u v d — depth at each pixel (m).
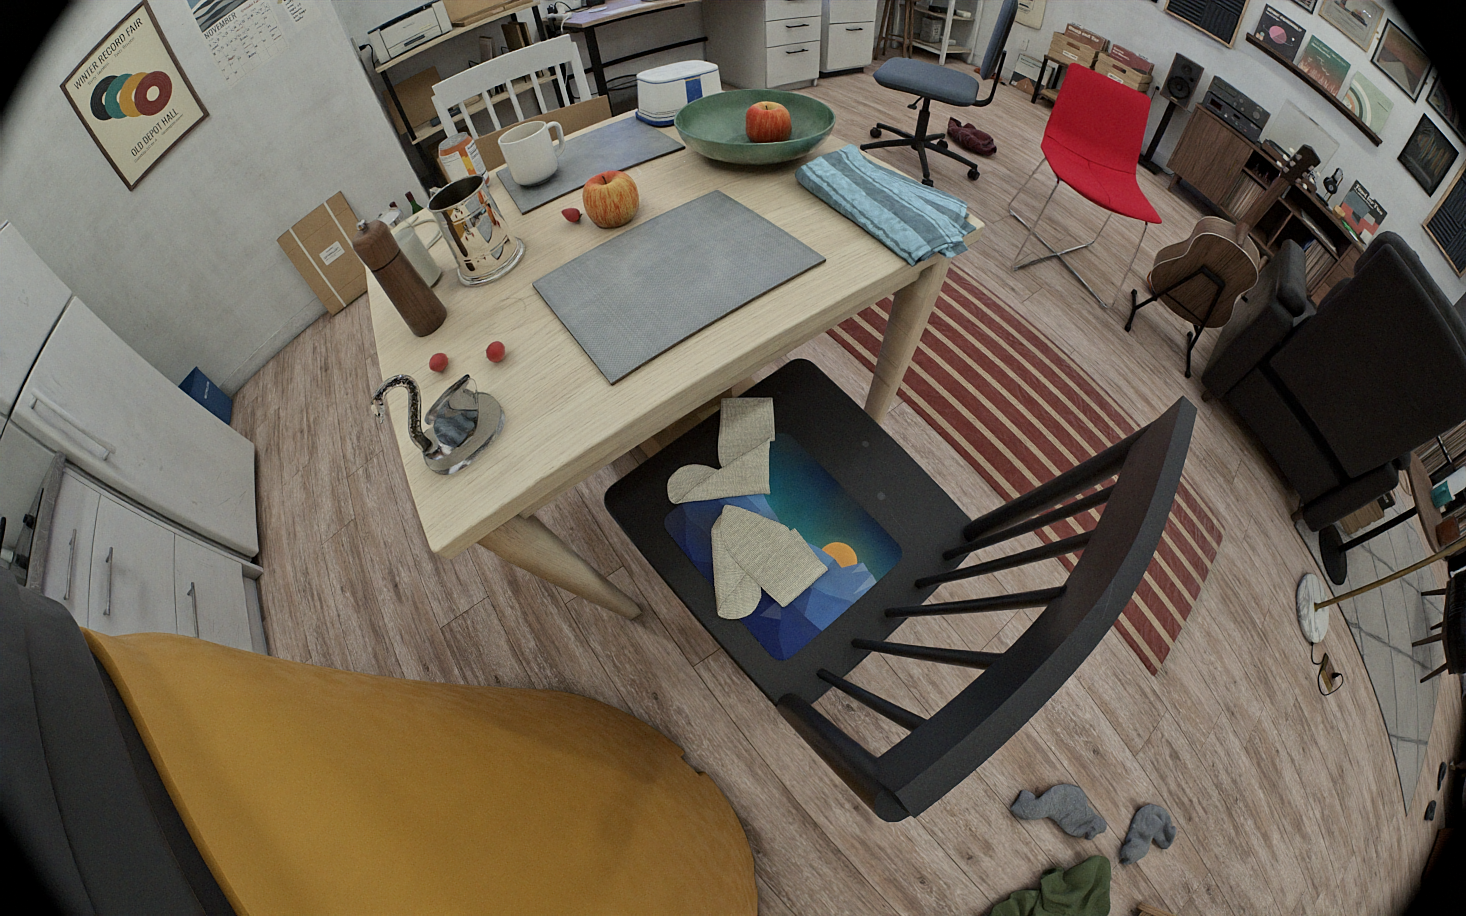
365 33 1.201
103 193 0.487
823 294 0.502
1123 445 0.343
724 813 0.778
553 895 0.234
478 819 0.261
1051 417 1.247
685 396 0.466
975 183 1.836
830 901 0.750
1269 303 0.816
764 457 0.718
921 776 0.184
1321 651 0.750
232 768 0.134
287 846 0.120
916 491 0.696
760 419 0.759
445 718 0.404
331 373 1.539
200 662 0.191
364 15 1.117
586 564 0.764
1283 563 0.935
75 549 0.375
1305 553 0.928
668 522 0.695
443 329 0.524
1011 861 0.737
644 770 0.642
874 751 0.909
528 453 0.433
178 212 0.855
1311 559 0.911
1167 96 1.597
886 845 0.803
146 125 0.494
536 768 0.416
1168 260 1.150
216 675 0.190
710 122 0.671
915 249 0.505
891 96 2.352
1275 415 0.951
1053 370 1.323
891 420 1.274
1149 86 1.766
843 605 0.627
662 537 0.688
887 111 2.222
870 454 0.728
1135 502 0.257
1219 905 0.472
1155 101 1.824
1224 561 0.985
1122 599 0.209
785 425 0.759
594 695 0.999
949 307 1.452
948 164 1.916
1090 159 1.259
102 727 0.061
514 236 0.589
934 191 0.571
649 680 1.012
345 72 1.022
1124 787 0.765
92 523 0.456
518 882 0.222
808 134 0.647
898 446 0.732
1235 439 1.169
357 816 0.173
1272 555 0.957
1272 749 0.669
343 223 1.476
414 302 0.475
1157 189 1.984
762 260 0.524
